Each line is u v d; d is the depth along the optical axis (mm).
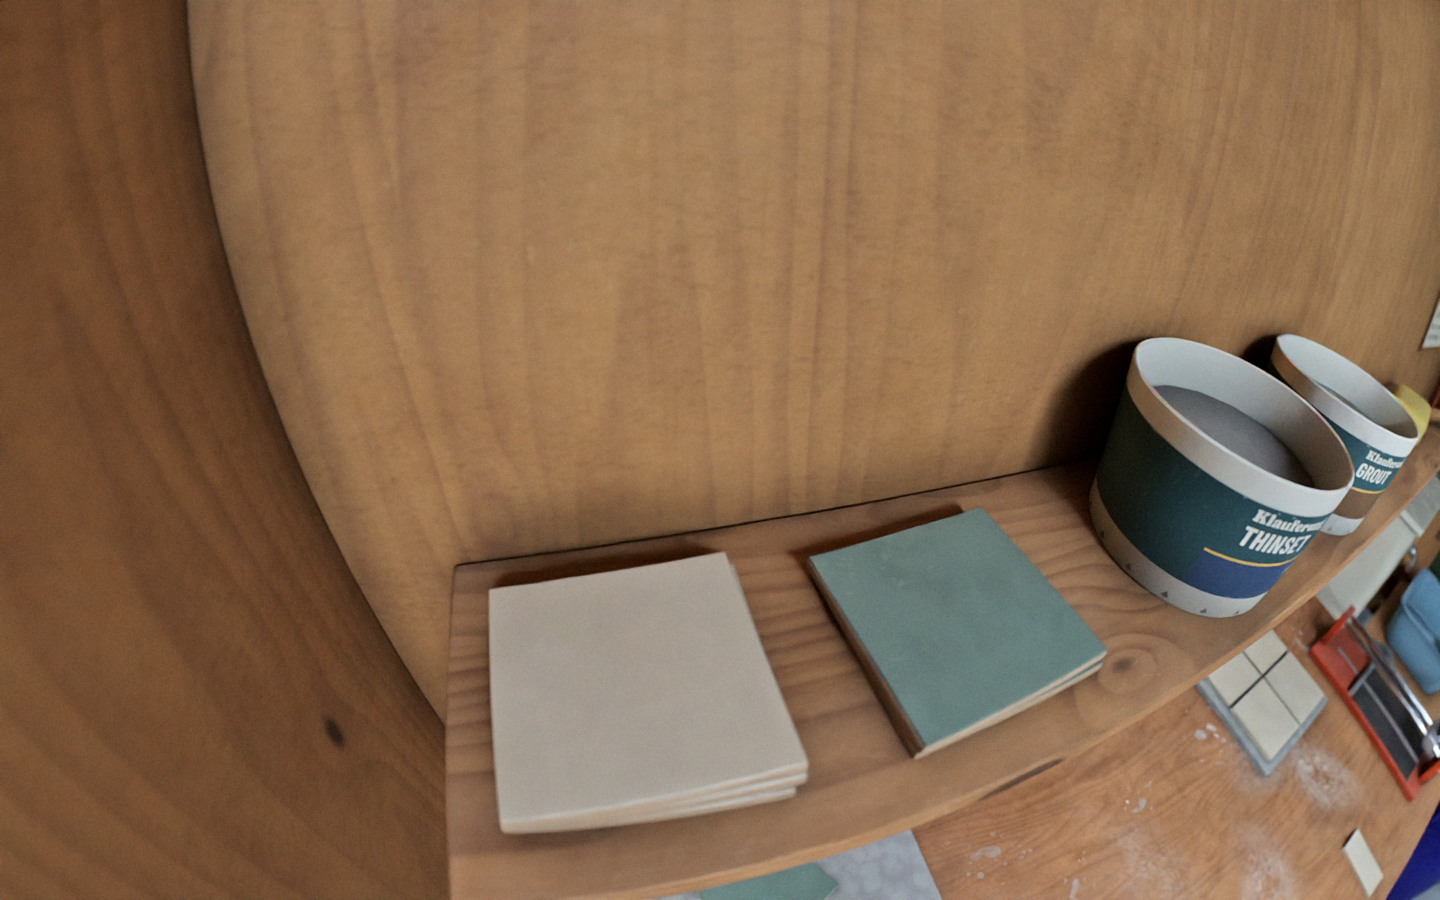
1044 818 545
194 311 154
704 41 180
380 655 294
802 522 321
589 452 272
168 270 136
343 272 194
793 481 314
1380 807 396
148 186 119
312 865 157
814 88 199
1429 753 385
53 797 56
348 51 148
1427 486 656
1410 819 348
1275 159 262
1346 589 740
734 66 188
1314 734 542
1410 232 363
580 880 170
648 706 207
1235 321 342
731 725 202
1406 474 362
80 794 65
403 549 277
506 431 254
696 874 174
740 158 210
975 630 244
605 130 192
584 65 176
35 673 64
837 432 302
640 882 171
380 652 296
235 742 140
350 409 227
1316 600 752
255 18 128
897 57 197
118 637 98
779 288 247
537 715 201
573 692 210
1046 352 307
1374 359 489
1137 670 234
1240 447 268
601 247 218
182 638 128
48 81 61
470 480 264
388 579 285
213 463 163
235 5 121
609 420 264
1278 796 485
